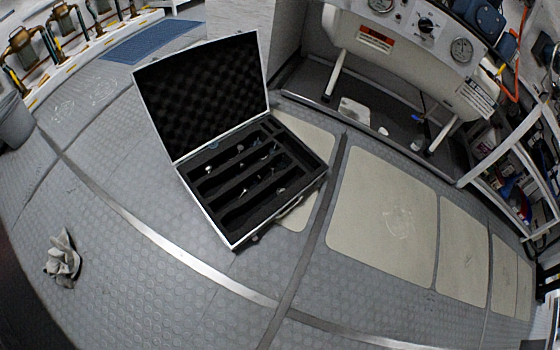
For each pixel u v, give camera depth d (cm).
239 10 61.0
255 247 55.3
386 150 77.7
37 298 36.1
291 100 87.8
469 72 36.1
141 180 63.1
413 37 41.7
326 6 55.2
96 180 61.5
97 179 61.7
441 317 41.9
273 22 60.8
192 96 54.5
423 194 67.5
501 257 50.4
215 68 53.9
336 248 56.0
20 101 58.4
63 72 90.7
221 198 58.5
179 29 127.8
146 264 50.0
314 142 75.8
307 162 69.6
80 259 47.1
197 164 61.0
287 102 86.8
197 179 63.7
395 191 67.3
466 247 55.2
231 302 47.3
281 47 81.5
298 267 52.8
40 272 41.1
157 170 65.4
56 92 89.7
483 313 37.9
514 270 44.5
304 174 63.2
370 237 58.0
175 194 61.6
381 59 59.2
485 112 41.7
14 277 36.2
